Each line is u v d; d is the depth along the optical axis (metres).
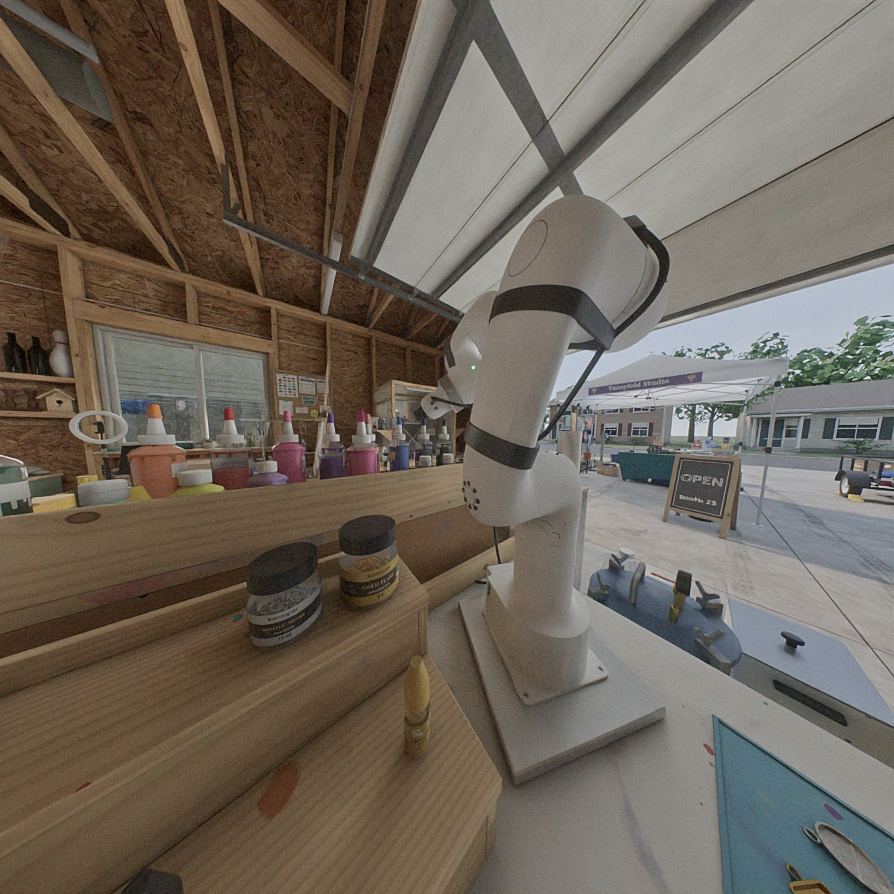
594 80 0.684
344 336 2.846
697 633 0.377
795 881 0.133
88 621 0.180
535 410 0.148
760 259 1.114
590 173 0.937
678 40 0.605
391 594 0.217
